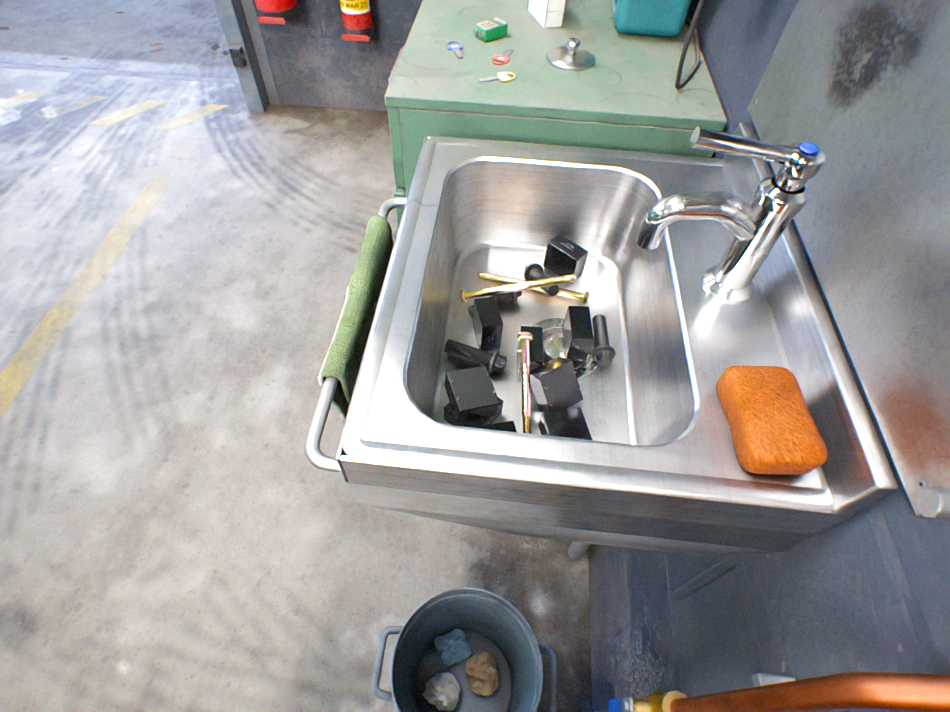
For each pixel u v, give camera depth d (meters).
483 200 0.663
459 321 0.630
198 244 1.815
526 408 0.524
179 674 1.055
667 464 0.390
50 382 1.470
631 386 0.574
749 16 0.624
